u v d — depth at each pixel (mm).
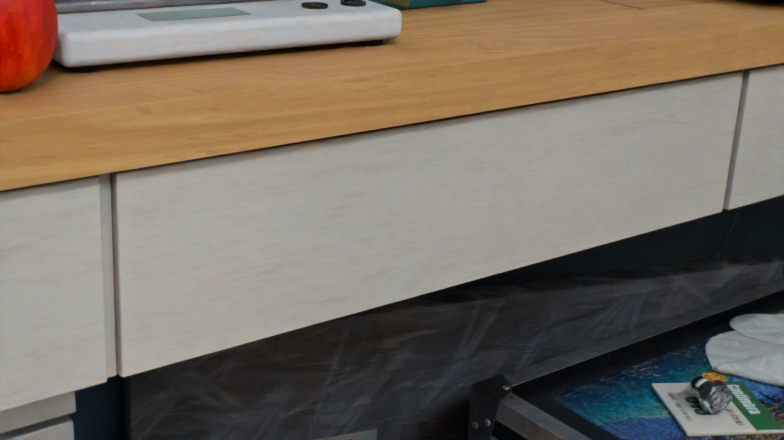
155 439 1350
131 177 574
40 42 550
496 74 698
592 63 748
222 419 1373
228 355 1348
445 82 674
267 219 633
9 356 562
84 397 1359
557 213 781
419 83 662
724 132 872
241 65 641
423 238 711
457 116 700
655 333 1415
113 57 606
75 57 594
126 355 603
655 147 826
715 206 894
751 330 1428
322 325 1385
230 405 1373
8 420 650
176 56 628
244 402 1379
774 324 1449
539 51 718
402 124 663
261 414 1394
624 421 1213
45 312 567
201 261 615
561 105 752
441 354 1467
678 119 833
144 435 1343
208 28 633
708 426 1201
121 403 1394
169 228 596
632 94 793
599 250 1876
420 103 667
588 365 1330
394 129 670
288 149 628
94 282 579
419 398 1476
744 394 1270
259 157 618
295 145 630
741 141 889
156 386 1328
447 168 706
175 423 1353
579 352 1356
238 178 613
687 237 2017
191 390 1347
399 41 724
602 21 825
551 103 746
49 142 534
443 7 845
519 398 1246
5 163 524
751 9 907
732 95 864
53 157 538
